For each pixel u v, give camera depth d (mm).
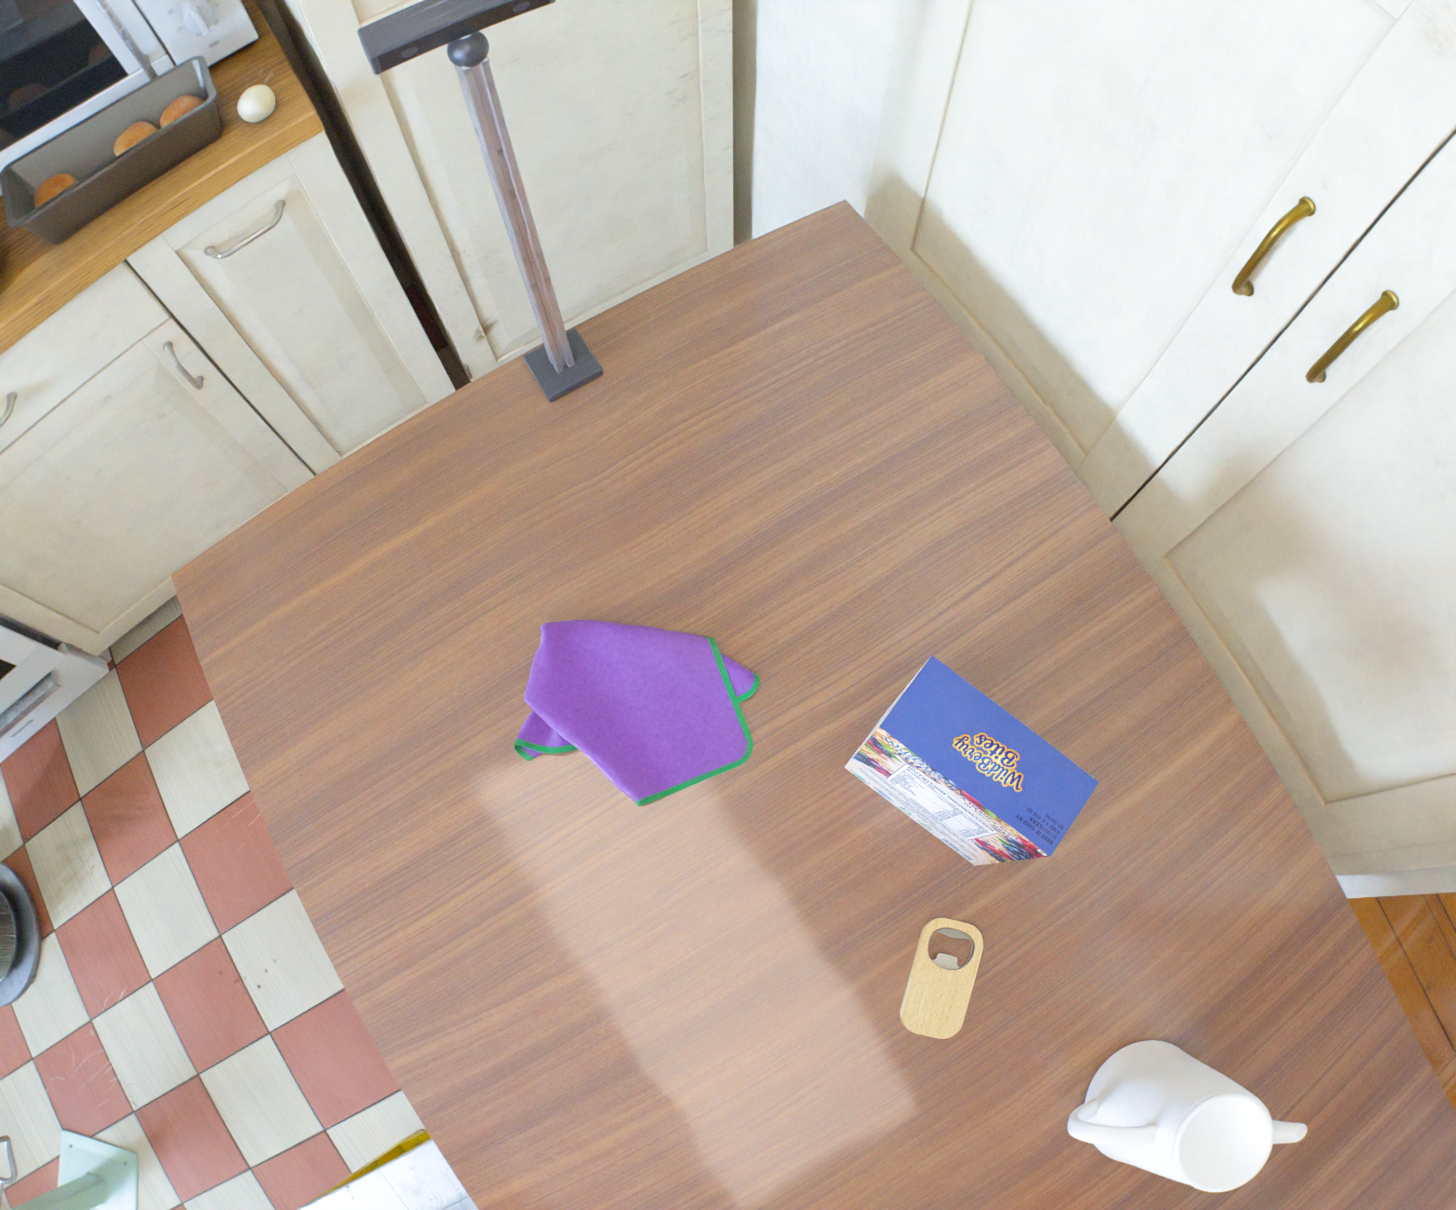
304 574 815
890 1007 723
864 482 841
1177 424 807
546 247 1378
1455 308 454
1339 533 678
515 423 855
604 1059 710
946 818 672
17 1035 1379
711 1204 678
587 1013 720
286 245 1038
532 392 863
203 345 1084
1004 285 932
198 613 804
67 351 913
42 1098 1347
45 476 1052
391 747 774
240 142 844
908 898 746
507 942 733
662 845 756
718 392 864
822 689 791
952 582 817
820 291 896
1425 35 367
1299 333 599
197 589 810
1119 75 593
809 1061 711
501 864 750
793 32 1110
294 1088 1389
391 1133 1377
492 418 856
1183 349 738
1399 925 1470
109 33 756
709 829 760
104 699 1565
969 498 838
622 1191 680
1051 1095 702
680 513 831
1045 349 936
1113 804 767
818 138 1255
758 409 859
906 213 1009
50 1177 1308
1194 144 576
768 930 739
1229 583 866
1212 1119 548
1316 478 672
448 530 826
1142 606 813
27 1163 1313
